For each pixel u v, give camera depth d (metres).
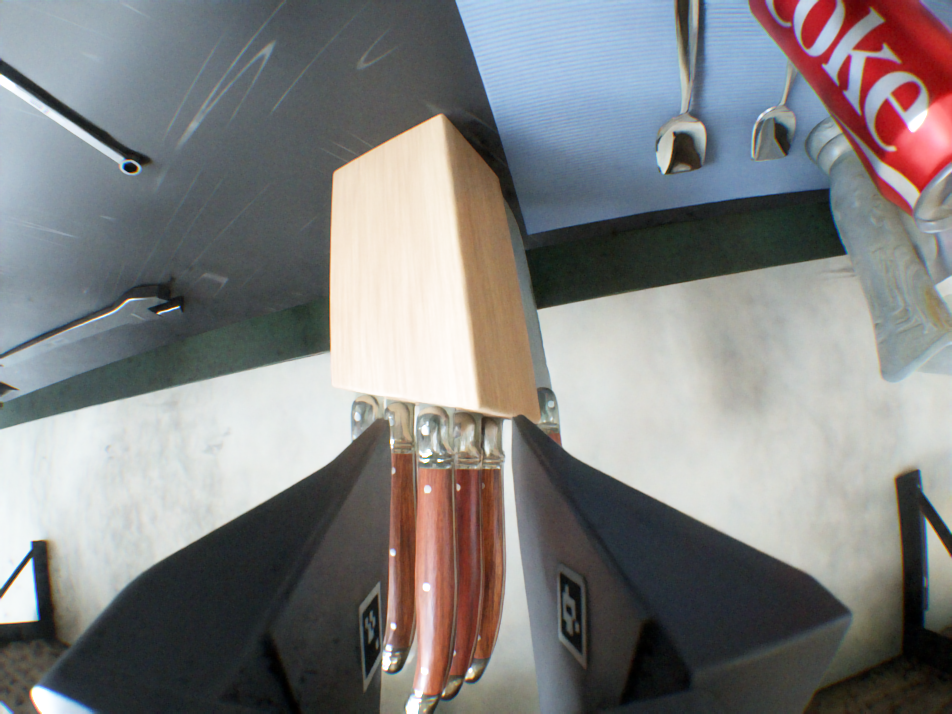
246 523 0.054
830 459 0.282
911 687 0.158
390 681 0.325
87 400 0.454
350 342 0.200
